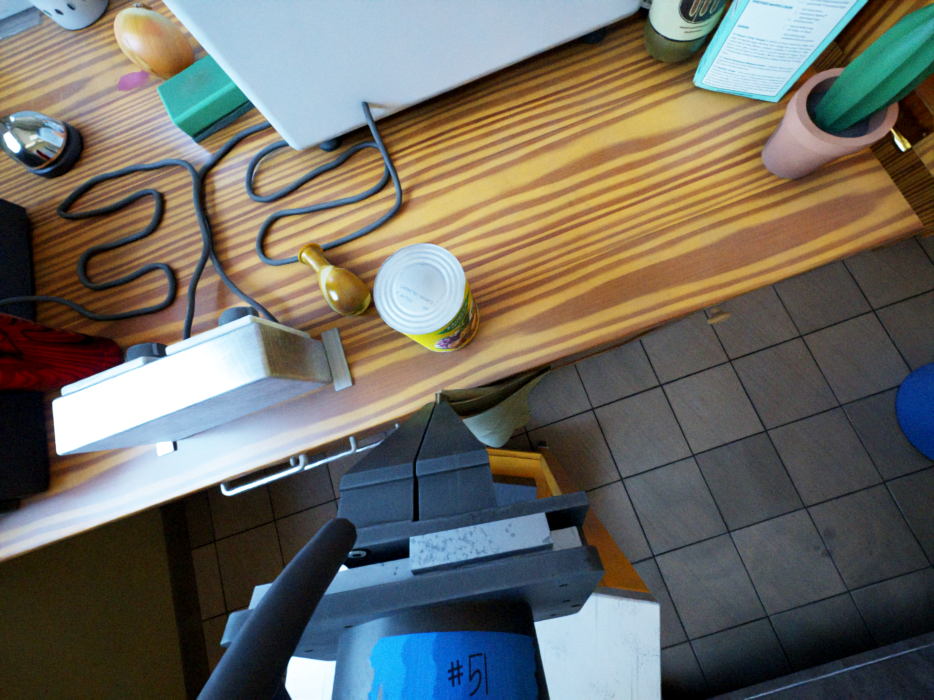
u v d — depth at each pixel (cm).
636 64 38.6
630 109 37.7
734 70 33.9
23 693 80.2
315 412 36.0
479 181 38.4
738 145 35.5
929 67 23.7
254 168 41.8
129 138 45.7
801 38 29.9
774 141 32.8
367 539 9.5
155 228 42.6
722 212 34.5
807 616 100.9
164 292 40.8
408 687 7.6
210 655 119.2
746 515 107.4
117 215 43.7
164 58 41.9
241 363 27.0
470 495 10.5
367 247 38.6
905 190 102.4
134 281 41.6
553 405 120.1
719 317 57.9
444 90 36.4
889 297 113.3
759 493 108.0
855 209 33.0
